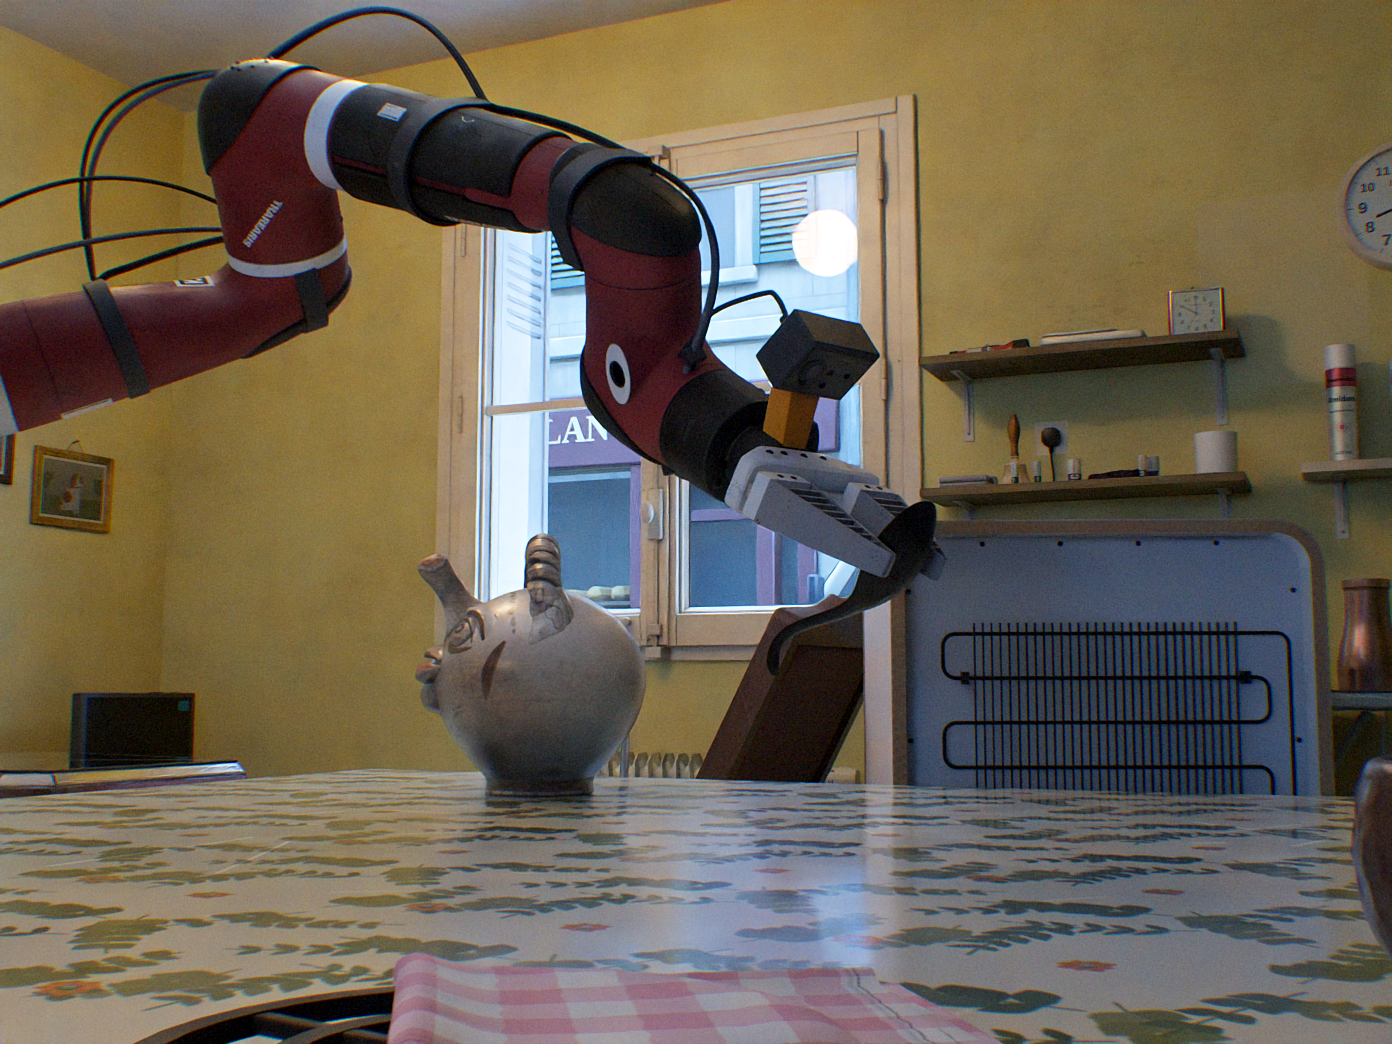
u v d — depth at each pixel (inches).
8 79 146.48
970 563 75.24
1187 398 120.77
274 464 158.70
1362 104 117.46
